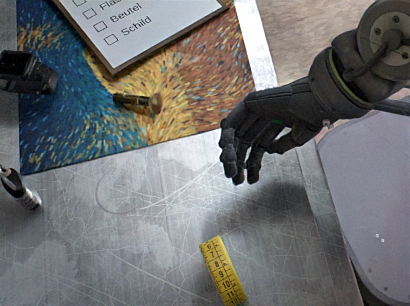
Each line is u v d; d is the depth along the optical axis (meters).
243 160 0.598
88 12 0.752
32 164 0.662
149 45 0.730
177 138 0.681
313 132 0.569
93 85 0.713
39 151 0.670
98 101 0.702
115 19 0.748
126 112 0.695
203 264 0.610
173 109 0.698
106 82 0.715
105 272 0.605
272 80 0.720
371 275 1.253
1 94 0.708
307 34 1.869
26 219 0.632
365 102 0.515
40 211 0.637
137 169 0.661
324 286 0.600
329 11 1.915
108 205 0.640
